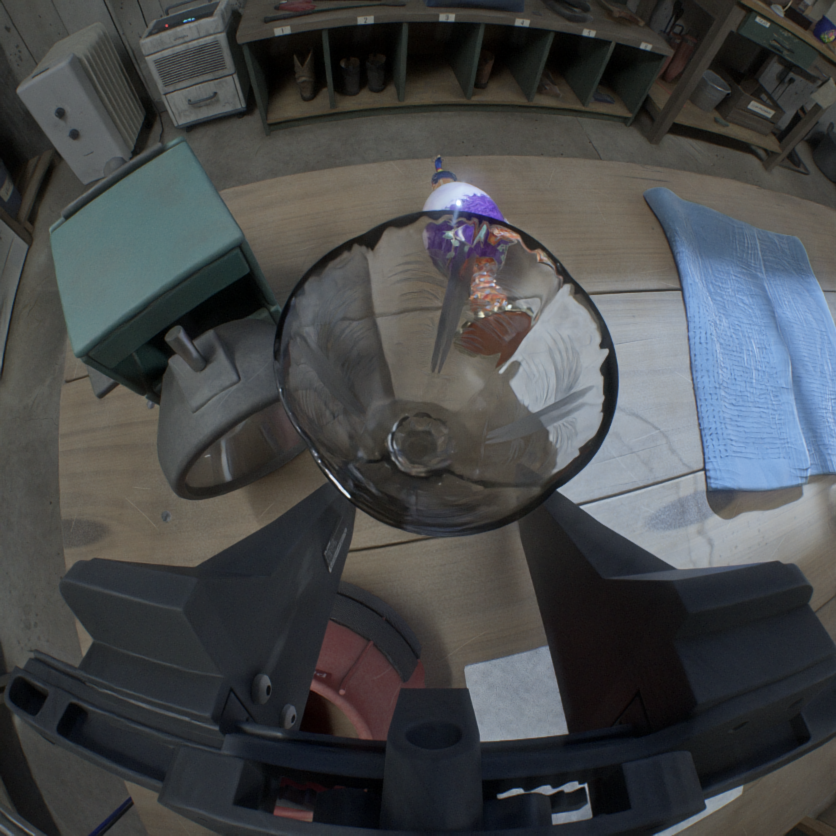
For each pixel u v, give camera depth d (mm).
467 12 923
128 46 955
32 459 974
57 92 727
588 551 77
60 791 685
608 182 322
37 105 724
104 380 159
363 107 1280
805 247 338
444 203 236
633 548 77
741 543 251
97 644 54
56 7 614
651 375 277
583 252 299
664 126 1331
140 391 174
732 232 311
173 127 1322
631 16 954
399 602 233
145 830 703
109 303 131
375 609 205
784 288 310
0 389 1016
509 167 316
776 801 188
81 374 252
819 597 242
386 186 302
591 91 1271
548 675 223
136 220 140
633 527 251
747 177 1485
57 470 976
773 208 347
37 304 1099
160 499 237
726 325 284
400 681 174
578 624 77
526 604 236
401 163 310
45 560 906
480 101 1321
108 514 231
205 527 235
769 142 1373
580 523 88
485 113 1397
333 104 1238
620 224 310
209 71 1058
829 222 363
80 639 206
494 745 51
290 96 1276
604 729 51
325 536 98
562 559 87
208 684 52
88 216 141
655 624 51
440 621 231
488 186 309
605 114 1419
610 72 1395
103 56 838
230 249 142
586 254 298
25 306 1095
